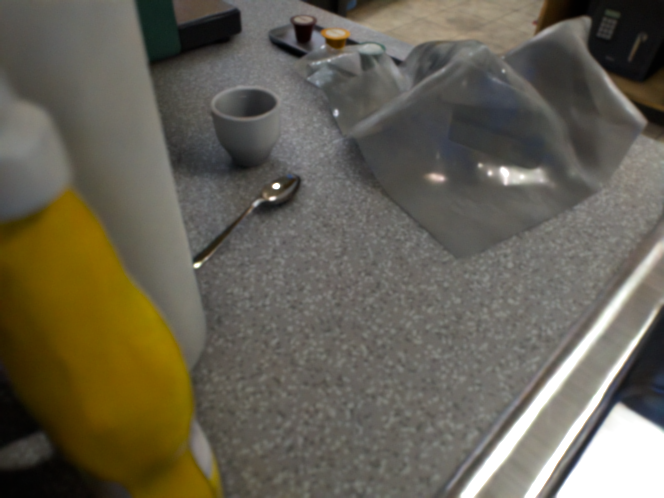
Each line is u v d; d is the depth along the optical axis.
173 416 0.165
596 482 0.439
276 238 0.401
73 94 0.172
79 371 0.138
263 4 0.789
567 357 0.324
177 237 0.260
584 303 0.363
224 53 0.652
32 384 0.143
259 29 0.715
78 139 0.181
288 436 0.283
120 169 0.201
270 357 0.320
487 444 0.280
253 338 0.330
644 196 0.459
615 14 2.439
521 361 0.325
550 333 0.342
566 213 0.437
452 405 0.301
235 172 0.463
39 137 0.115
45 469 0.265
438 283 0.372
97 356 0.140
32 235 0.124
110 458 0.157
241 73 0.611
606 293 0.366
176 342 0.169
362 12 3.369
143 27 0.575
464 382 0.312
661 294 0.369
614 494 0.432
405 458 0.276
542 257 0.396
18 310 0.129
